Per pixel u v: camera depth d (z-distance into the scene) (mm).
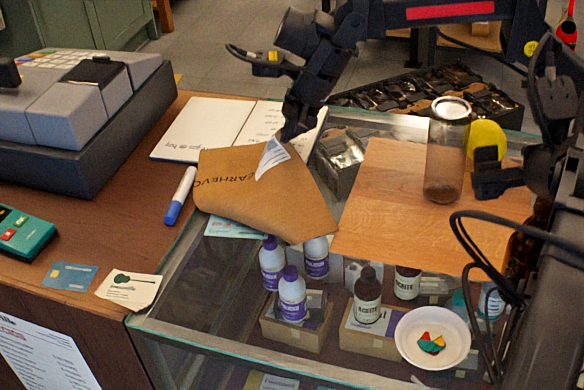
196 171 1053
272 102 1205
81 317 867
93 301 858
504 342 532
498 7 756
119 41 3297
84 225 988
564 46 794
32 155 1010
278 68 872
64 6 2799
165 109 1228
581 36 3310
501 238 879
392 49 3316
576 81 809
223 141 1121
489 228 897
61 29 2812
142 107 1141
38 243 934
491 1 753
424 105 2614
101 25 3107
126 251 933
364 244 898
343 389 737
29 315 943
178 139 1141
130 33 3388
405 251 879
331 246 902
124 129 1094
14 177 1077
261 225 916
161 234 956
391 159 1048
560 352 392
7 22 2669
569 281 416
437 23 786
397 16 788
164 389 933
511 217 910
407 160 1042
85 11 2965
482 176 614
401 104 2607
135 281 880
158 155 1107
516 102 2556
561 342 396
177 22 3865
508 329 549
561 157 513
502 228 894
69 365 1021
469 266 595
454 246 877
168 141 1139
